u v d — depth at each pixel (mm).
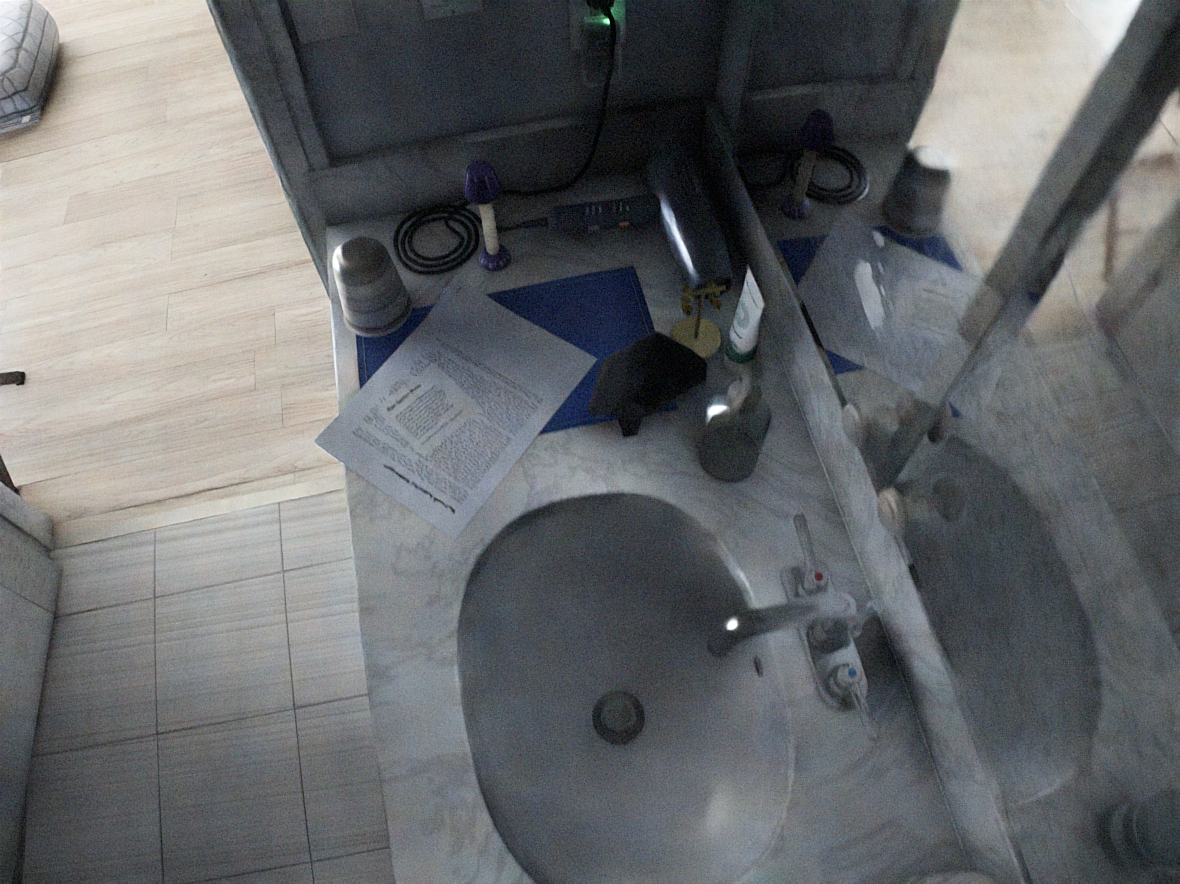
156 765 1591
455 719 814
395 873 744
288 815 1553
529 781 919
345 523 1850
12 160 2457
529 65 997
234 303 2149
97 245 2261
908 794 776
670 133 1122
